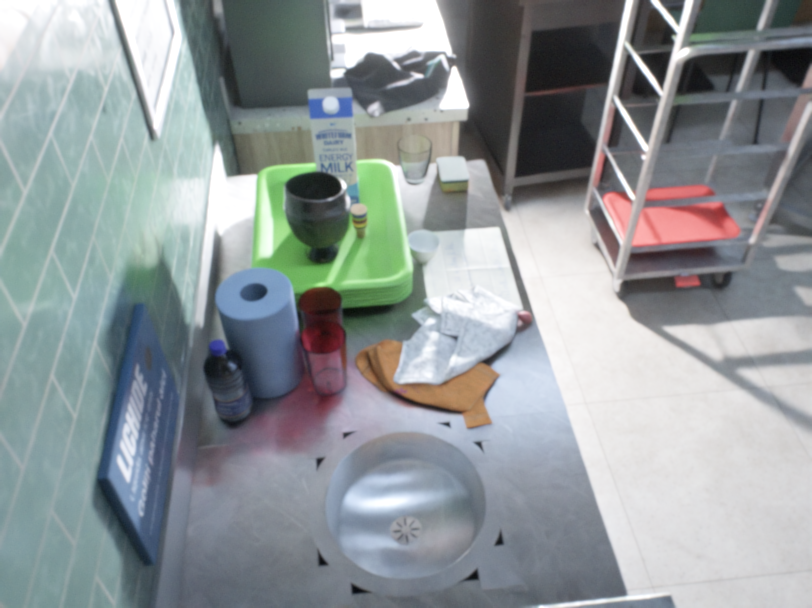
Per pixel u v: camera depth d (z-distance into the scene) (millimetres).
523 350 1347
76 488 722
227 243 1564
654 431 2301
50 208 716
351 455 1195
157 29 1220
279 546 1081
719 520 2090
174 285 1174
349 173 1492
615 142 2988
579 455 1189
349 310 1422
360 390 1282
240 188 1703
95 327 808
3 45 618
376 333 1378
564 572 1052
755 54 2475
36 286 669
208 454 1193
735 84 3821
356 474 1223
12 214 635
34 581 620
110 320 859
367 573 1049
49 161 724
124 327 907
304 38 1832
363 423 1233
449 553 1162
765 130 3513
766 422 2326
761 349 2541
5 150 633
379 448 1227
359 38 2238
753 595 1941
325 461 1179
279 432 1221
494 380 1287
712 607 1919
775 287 2757
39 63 723
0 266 605
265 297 1164
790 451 2251
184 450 1119
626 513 2104
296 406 1259
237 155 1984
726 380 2445
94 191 844
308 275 1422
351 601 1022
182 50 1411
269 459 1185
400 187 1706
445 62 2024
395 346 1345
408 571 1152
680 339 2574
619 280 2656
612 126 2955
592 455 2239
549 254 2894
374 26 2263
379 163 1660
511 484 1151
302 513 1118
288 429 1225
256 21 1790
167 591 975
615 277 2607
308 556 1070
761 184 3211
